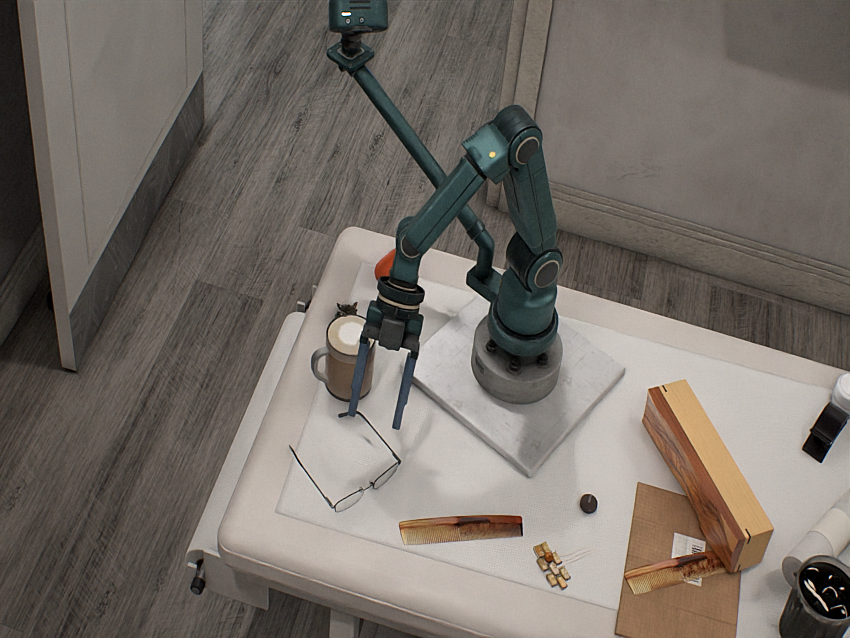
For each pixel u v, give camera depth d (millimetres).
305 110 3614
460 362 1988
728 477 1809
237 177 3387
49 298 2974
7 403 2786
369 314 1736
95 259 2854
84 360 2898
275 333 3023
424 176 3473
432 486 1840
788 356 2102
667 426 1874
